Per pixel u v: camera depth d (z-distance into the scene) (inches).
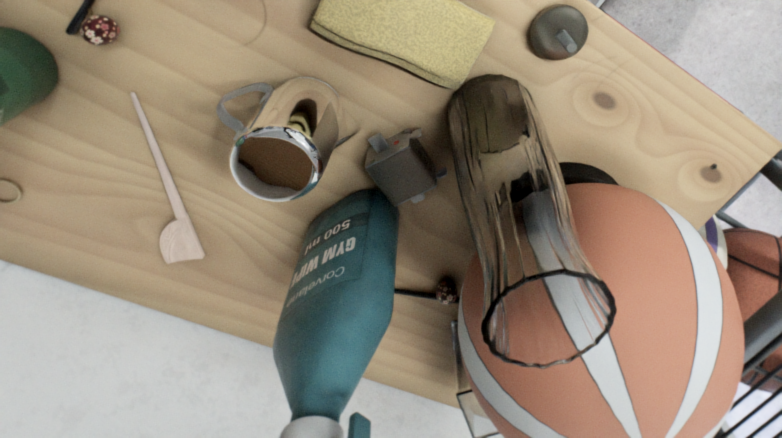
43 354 14.91
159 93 14.47
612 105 16.53
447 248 18.14
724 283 12.43
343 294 12.49
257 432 16.62
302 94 13.25
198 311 17.91
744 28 56.72
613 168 17.59
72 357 15.27
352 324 11.97
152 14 13.55
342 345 11.62
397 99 15.48
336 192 16.59
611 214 12.65
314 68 14.74
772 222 69.80
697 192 18.53
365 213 15.31
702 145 17.66
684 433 10.88
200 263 17.08
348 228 14.84
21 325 15.16
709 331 11.25
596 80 16.07
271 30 14.12
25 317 15.39
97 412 14.56
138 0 13.36
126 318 17.07
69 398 14.44
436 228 17.71
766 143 17.98
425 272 18.48
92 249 16.33
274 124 11.66
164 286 17.28
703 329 11.19
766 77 59.80
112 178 15.38
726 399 11.49
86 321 16.28
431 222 17.58
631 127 16.98
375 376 20.42
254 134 11.50
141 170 15.39
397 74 15.14
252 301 18.03
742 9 55.71
